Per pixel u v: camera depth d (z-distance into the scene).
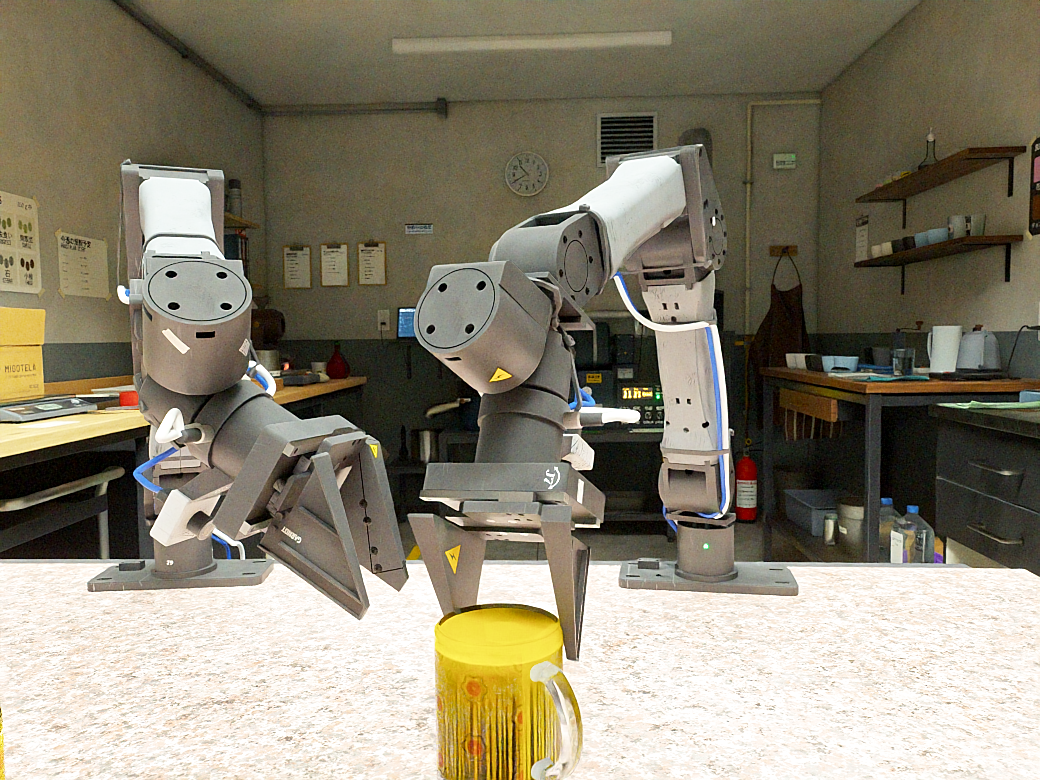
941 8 3.157
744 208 4.606
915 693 0.615
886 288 3.678
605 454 4.734
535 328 0.501
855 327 4.052
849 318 4.132
